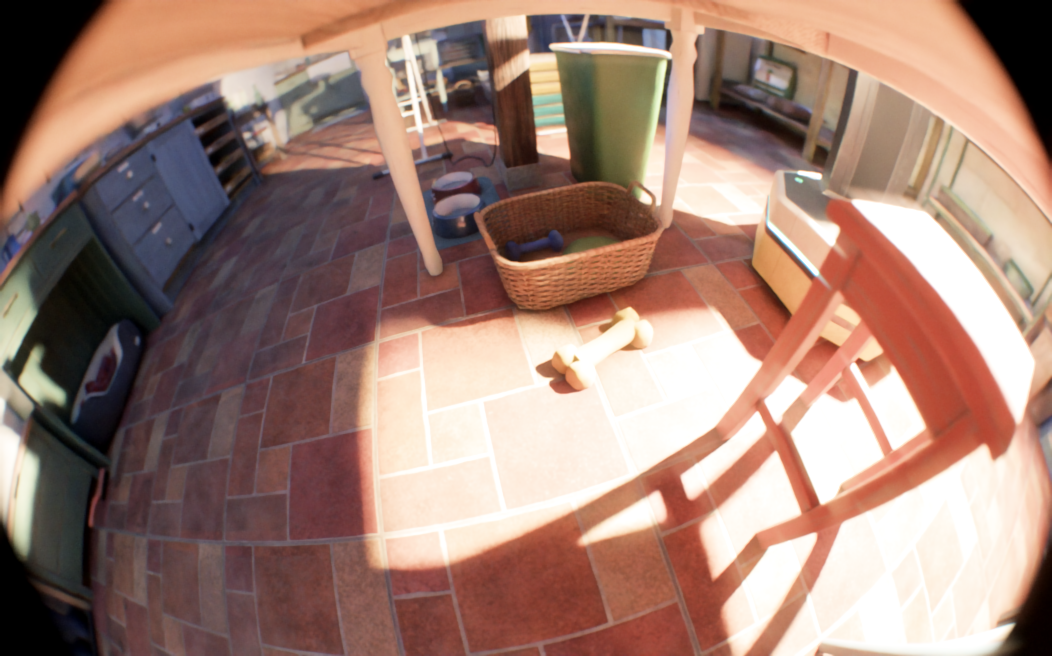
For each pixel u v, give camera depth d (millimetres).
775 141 1596
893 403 516
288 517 520
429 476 569
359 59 422
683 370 652
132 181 688
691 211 1008
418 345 753
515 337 741
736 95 1720
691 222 967
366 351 758
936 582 224
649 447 566
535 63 1302
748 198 1073
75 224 384
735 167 1257
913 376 167
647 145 888
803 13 113
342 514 527
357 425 640
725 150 1396
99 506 442
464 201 1057
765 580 389
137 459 585
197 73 69
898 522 357
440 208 1028
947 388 127
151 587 343
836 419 532
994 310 113
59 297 444
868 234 183
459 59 2302
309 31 163
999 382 76
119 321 817
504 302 808
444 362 717
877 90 318
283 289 971
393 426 634
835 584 341
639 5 441
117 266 756
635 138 862
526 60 793
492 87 887
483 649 385
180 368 814
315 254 1072
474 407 647
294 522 513
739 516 466
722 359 657
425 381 692
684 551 450
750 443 541
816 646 281
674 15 454
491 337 747
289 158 2356
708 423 578
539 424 615
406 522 519
